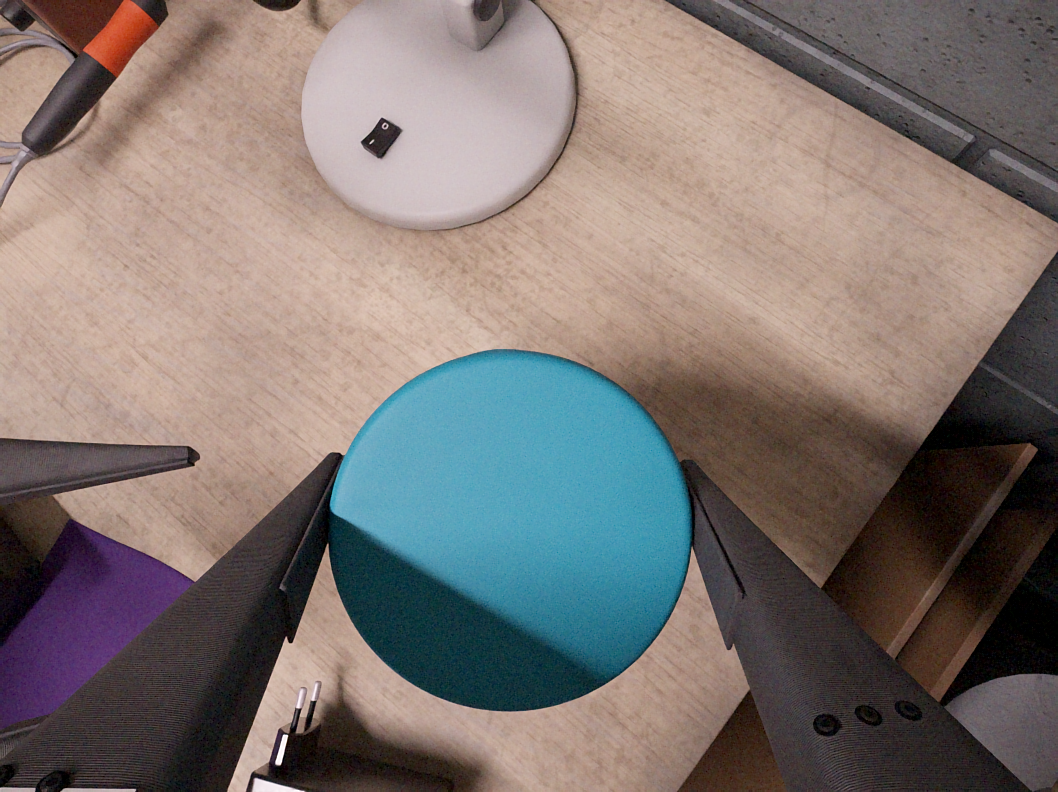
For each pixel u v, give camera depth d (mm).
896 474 359
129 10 408
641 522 157
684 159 407
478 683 158
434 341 400
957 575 503
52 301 432
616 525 157
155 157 446
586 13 434
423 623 157
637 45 426
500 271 405
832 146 399
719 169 404
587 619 158
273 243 424
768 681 117
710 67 418
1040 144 350
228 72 454
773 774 509
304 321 411
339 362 404
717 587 143
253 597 125
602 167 412
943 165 390
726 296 387
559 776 346
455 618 157
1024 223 378
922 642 487
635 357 386
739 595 131
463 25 392
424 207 400
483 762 351
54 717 100
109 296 429
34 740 96
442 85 407
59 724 98
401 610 156
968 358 367
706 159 406
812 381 373
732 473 367
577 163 414
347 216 423
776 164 400
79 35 439
